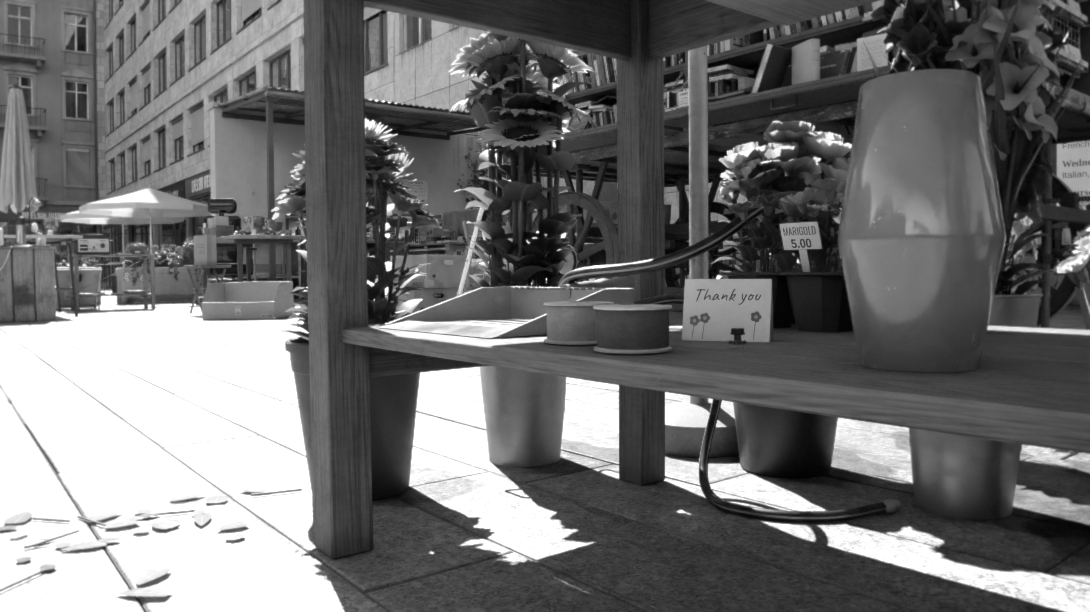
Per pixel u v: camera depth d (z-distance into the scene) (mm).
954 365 530
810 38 3547
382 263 1300
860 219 546
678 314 1267
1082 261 1280
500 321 1071
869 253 540
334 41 1012
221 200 9563
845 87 3092
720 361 617
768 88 3406
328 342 1020
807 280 877
